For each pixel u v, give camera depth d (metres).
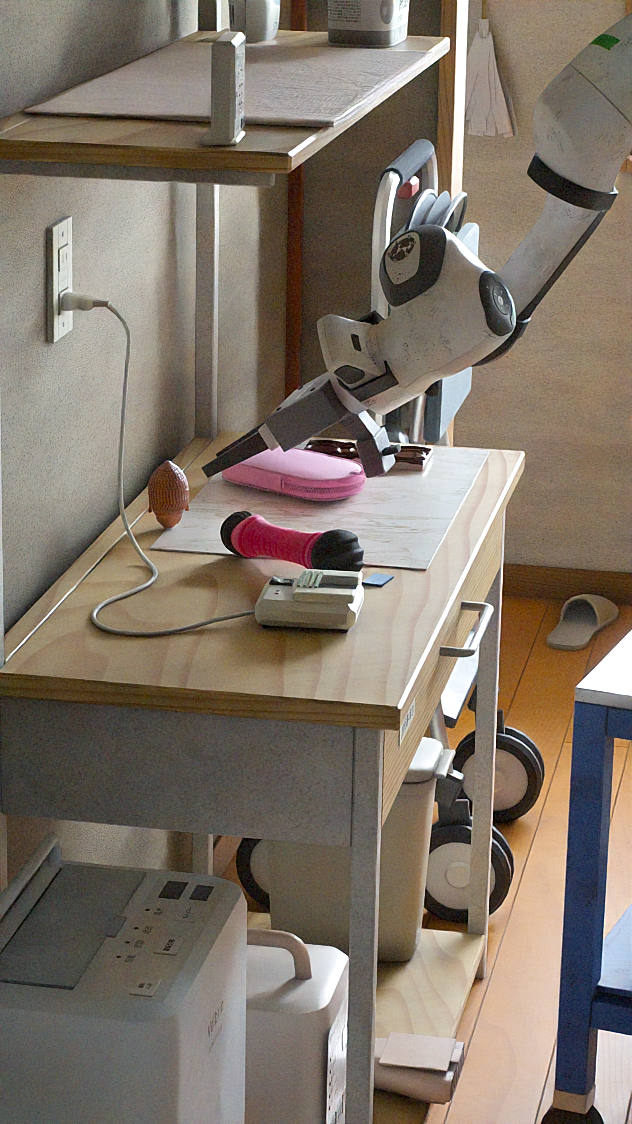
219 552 2.973
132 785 2.621
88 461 3.045
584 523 5.088
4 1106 2.321
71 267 2.892
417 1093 3.112
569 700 4.614
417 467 3.304
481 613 3.448
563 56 4.852
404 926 3.464
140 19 3.120
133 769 2.616
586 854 3.023
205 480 3.256
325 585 2.772
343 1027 2.811
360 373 2.871
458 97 3.973
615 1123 3.230
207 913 2.468
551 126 2.887
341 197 4.030
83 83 2.822
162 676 2.597
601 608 4.978
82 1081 2.299
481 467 3.334
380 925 3.467
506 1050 3.402
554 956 3.663
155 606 2.798
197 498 3.174
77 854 3.125
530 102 4.886
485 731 3.492
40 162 2.465
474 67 4.824
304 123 2.549
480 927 3.571
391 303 2.902
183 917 2.454
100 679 2.585
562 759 4.353
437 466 3.328
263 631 2.729
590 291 4.962
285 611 2.723
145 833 3.444
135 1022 2.278
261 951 2.832
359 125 3.994
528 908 3.808
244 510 3.130
